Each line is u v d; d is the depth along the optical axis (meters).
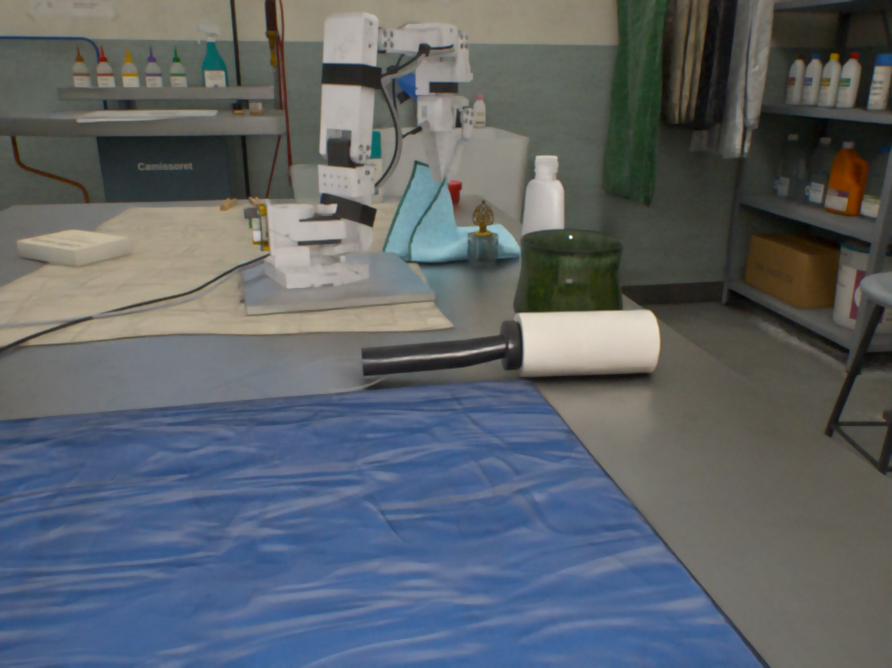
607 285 0.616
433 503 0.390
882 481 0.422
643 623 0.307
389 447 0.447
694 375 0.567
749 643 0.300
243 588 0.326
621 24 3.113
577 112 3.336
